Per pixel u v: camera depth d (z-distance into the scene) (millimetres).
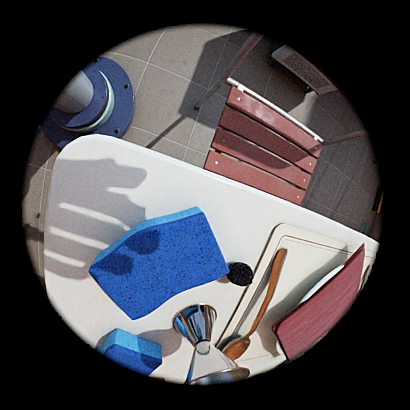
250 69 822
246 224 166
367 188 1389
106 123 674
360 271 220
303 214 185
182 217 124
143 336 167
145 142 782
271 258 182
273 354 255
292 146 498
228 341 203
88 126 613
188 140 835
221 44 747
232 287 182
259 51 805
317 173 1131
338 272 197
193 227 121
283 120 467
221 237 161
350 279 211
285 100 924
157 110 759
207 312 171
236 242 168
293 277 203
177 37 684
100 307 145
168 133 800
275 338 236
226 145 439
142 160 124
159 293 127
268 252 178
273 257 182
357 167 1263
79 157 111
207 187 144
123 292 118
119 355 134
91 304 141
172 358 190
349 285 217
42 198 701
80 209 120
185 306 171
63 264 125
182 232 119
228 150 444
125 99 670
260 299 196
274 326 184
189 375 106
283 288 203
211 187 145
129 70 676
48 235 117
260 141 464
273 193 520
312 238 194
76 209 119
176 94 763
